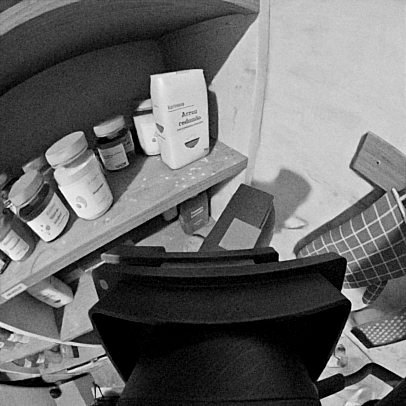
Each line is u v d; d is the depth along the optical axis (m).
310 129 0.239
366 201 0.196
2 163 0.258
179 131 0.271
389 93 0.102
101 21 0.120
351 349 0.247
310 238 0.337
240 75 0.256
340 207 0.246
